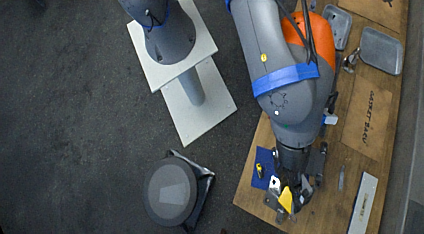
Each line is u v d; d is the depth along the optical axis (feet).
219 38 6.452
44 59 6.341
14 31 6.694
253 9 1.134
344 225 2.645
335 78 3.160
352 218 2.611
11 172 5.299
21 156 5.445
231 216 5.046
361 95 3.141
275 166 1.844
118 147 5.544
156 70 3.296
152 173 4.148
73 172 5.346
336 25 3.499
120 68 6.207
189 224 4.761
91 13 6.801
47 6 6.950
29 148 5.518
